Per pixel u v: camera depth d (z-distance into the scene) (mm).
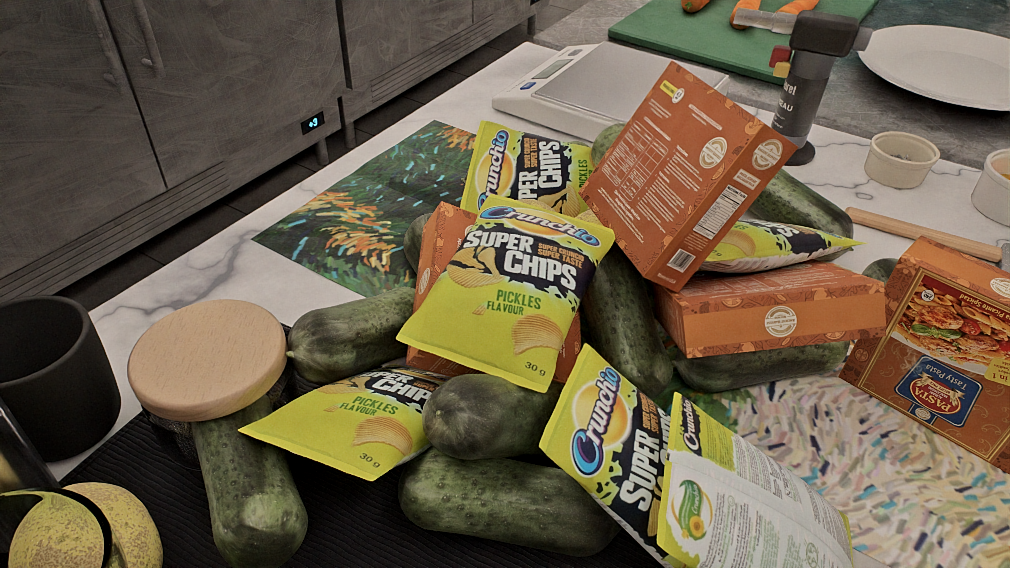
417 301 541
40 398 463
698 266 517
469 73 3031
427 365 519
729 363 549
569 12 3568
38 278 1727
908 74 1015
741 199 493
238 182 2130
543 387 457
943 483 523
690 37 1078
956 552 484
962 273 499
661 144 539
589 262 520
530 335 469
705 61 1038
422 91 2897
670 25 1111
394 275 676
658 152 539
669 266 510
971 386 519
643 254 516
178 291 652
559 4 3643
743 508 414
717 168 483
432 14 2520
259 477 436
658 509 422
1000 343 491
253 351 484
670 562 422
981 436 532
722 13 1152
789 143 477
